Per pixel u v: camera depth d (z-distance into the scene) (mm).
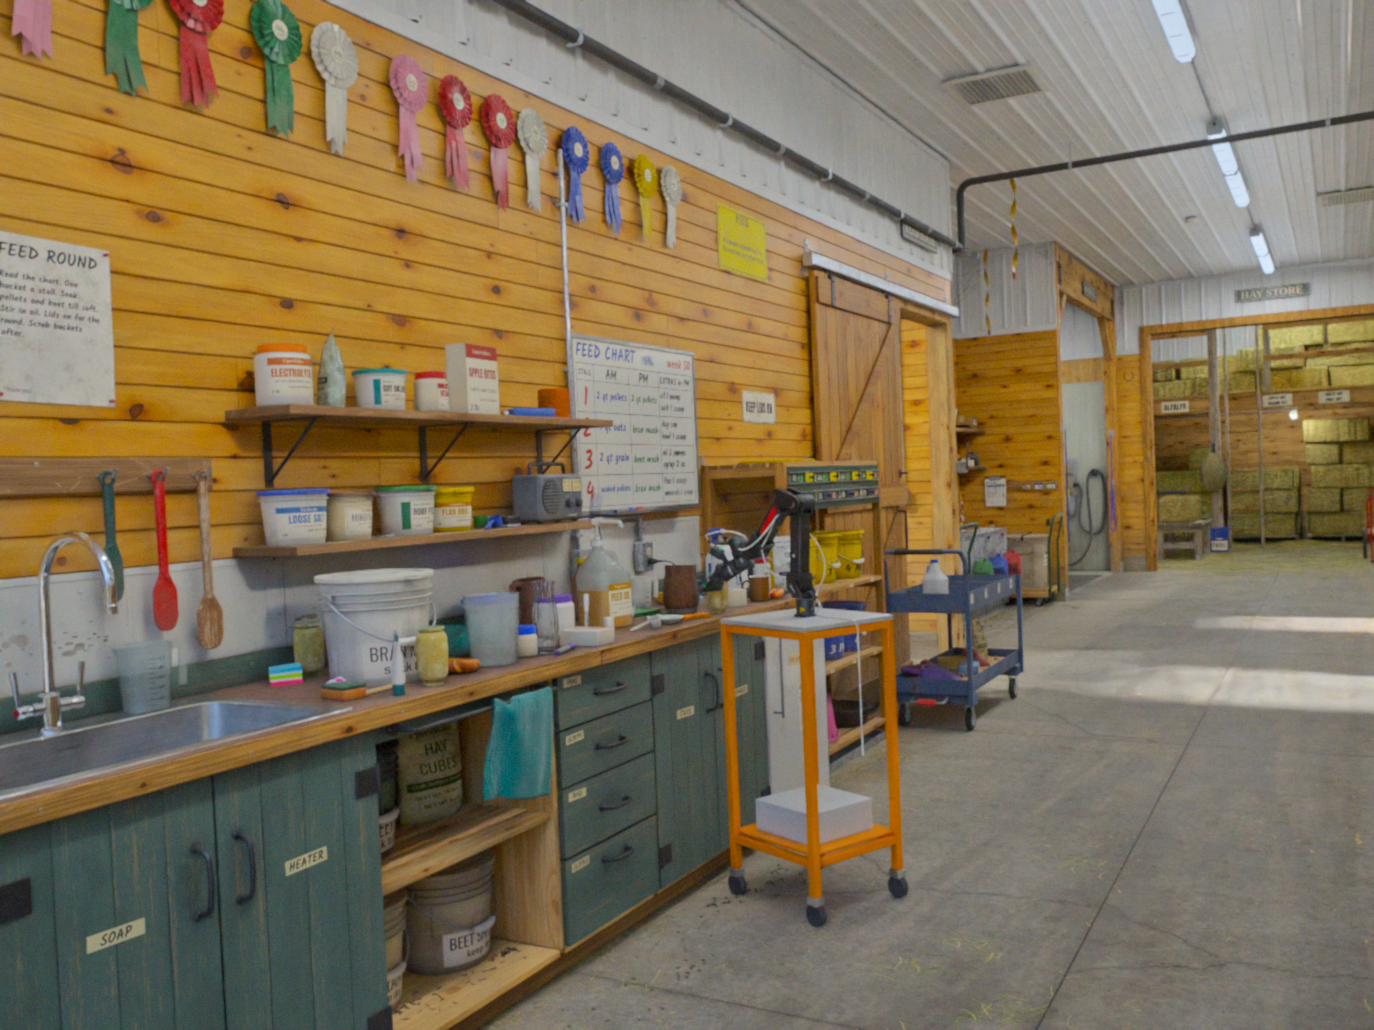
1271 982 3054
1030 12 5867
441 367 3708
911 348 8638
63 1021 1956
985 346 12220
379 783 2592
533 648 3252
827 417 6334
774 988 3145
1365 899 3596
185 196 2898
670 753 3724
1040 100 7315
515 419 3653
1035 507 12047
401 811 3128
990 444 12241
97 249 2687
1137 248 12458
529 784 2962
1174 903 3629
